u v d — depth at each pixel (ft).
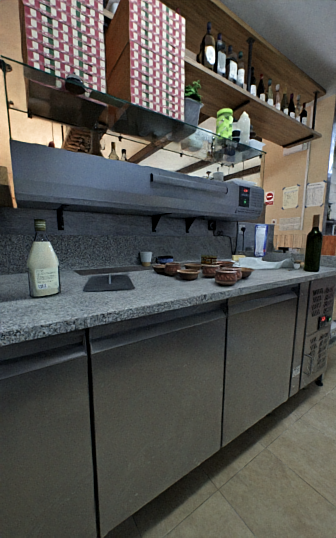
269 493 2.958
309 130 8.055
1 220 3.550
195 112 4.371
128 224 4.750
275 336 3.437
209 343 2.617
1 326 1.473
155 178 3.854
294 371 3.953
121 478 2.161
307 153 9.507
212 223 6.029
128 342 2.014
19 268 3.655
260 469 3.266
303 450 3.561
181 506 2.813
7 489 1.612
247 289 2.732
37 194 3.054
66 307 1.882
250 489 3.005
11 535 1.667
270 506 2.815
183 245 5.477
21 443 1.624
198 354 2.538
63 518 1.880
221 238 6.184
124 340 2.011
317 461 3.385
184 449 2.610
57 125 10.998
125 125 4.212
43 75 2.925
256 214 5.768
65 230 4.084
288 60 6.886
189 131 4.497
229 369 2.896
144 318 2.086
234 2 5.260
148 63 3.646
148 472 2.344
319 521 2.666
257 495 2.935
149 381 2.200
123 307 1.885
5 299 2.125
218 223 6.227
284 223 10.595
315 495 2.936
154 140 4.853
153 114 3.885
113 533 2.554
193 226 5.743
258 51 6.460
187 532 2.564
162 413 2.348
